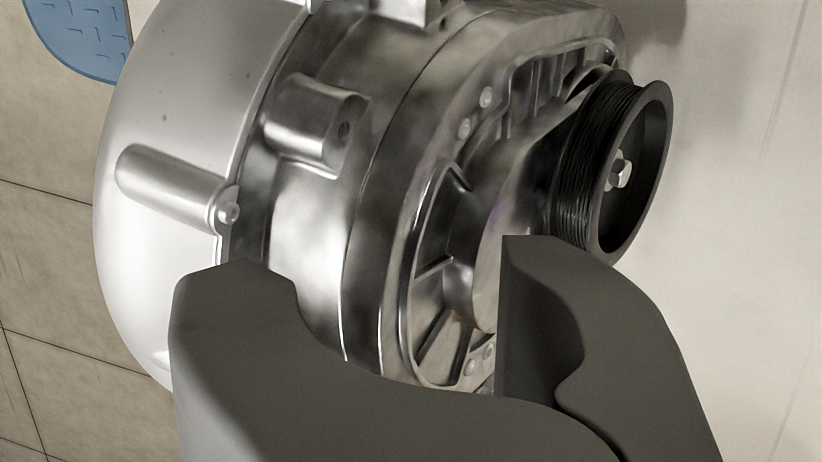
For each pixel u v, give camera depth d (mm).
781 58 360
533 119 310
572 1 333
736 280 425
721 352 452
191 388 182
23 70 1606
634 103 314
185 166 274
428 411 174
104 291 308
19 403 2249
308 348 190
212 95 273
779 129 377
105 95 1578
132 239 290
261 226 287
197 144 273
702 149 393
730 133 385
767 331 436
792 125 374
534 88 307
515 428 170
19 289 1977
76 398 2151
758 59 363
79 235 1810
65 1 871
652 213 419
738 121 380
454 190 287
